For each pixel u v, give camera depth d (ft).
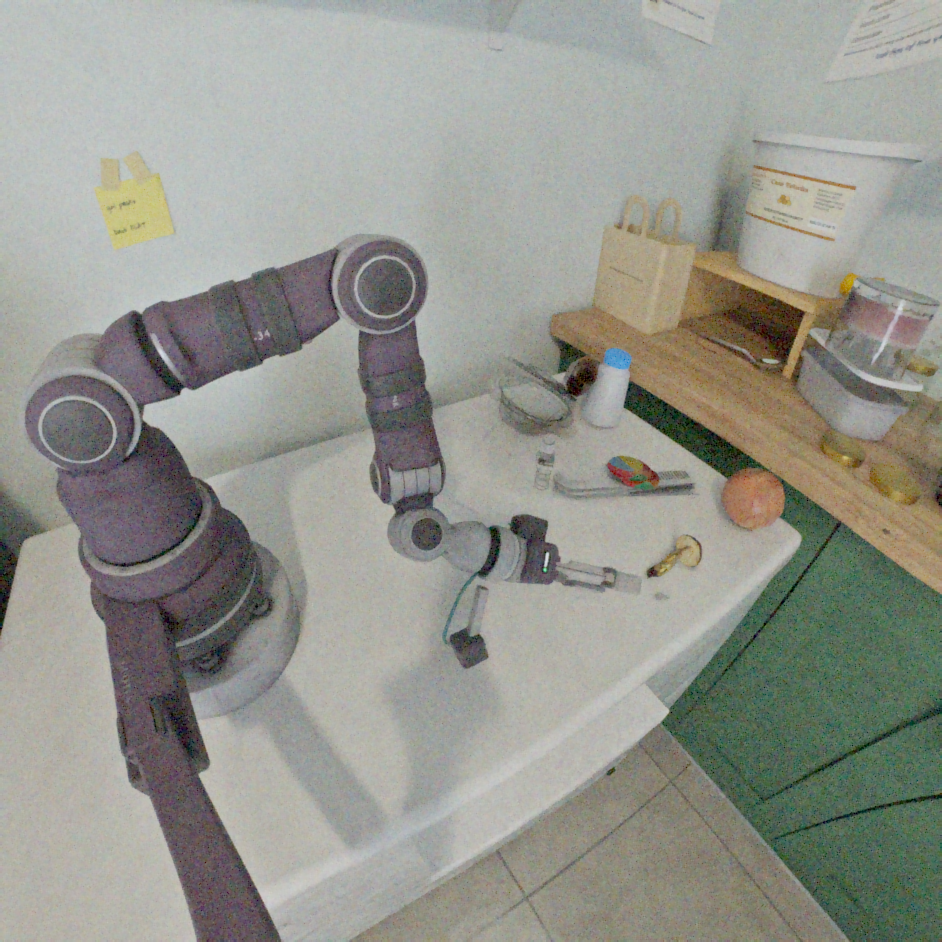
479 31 1.710
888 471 1.641
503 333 2.824
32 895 0.777
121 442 0.773
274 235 1.844
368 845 0.900
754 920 2.480
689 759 3.373
